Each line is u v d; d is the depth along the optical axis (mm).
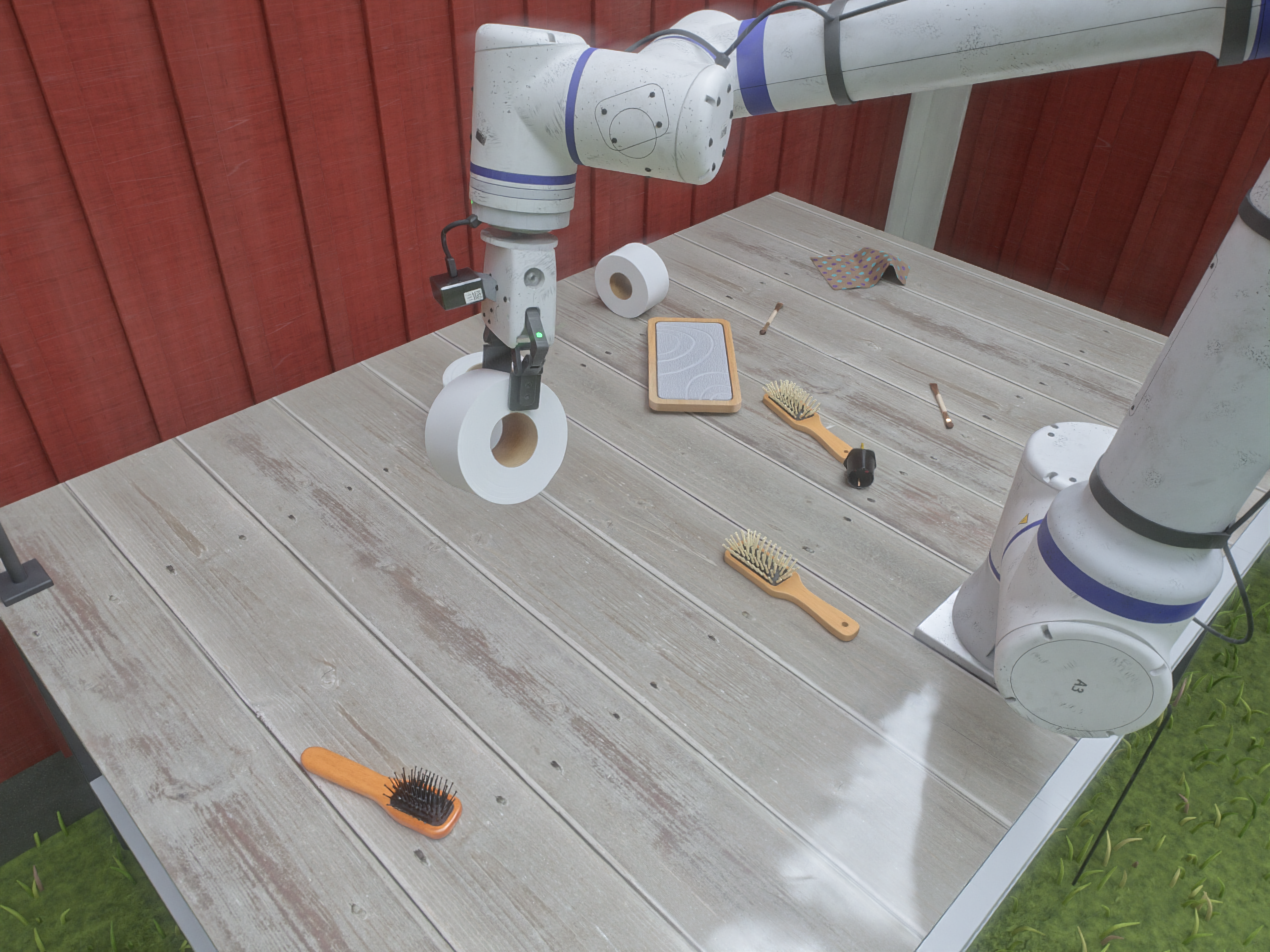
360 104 1647
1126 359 1869
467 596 1326
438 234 1883
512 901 991
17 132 1321
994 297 2057
